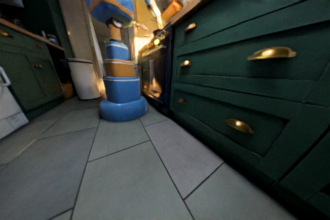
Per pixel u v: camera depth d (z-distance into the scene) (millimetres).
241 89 362
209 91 493
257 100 324
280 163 293
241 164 445
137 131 742
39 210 282
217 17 395
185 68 643
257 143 348
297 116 250
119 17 708
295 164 273
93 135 666
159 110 1200
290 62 251
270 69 288
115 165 457
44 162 443
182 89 697
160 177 414
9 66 657
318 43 208
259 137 340
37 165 425
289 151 272
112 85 809
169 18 1494
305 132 241
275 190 344
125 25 824
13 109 652
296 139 257
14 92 666
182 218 292
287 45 250
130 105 884
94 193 342
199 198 345
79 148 545
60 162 451
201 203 331
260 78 308
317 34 207
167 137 688
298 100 244
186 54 611
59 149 527
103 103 881
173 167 463
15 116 653
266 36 283
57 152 506
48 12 1264
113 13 663
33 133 644
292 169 272
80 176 396
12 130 624
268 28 271
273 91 285
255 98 328
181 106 758
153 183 389
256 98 325
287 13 235
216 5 389
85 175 402
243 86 354
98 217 283
